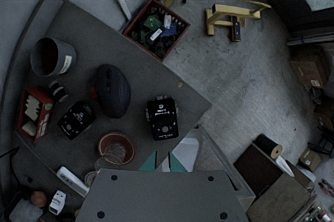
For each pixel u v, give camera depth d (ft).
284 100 4.476
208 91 4.209
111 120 1.187
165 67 1.106
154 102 1.084
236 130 4.615
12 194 1.423
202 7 3.562
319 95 3.921
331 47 2.506
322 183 3.951
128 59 1.072
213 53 3.930
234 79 4.159
